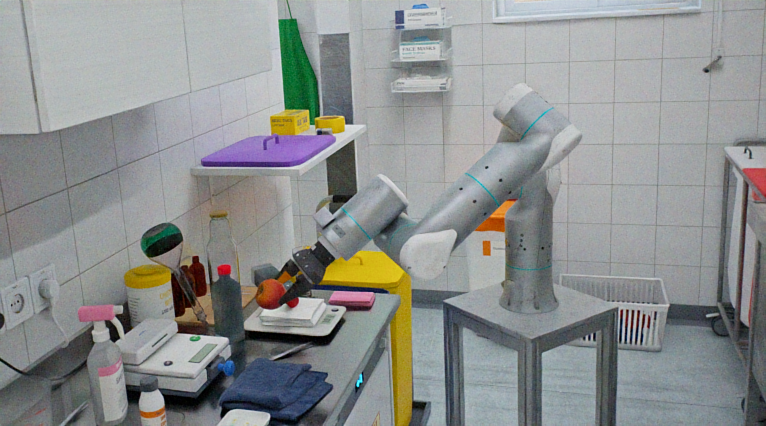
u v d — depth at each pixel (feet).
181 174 7.203
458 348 7.389
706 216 12.091
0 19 3.691
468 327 7.096
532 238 6.802
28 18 3.646
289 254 9.918
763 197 9.236
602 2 12.501
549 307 6.935
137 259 6.504
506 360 11.741
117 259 6.222
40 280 5.272
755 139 11.533
